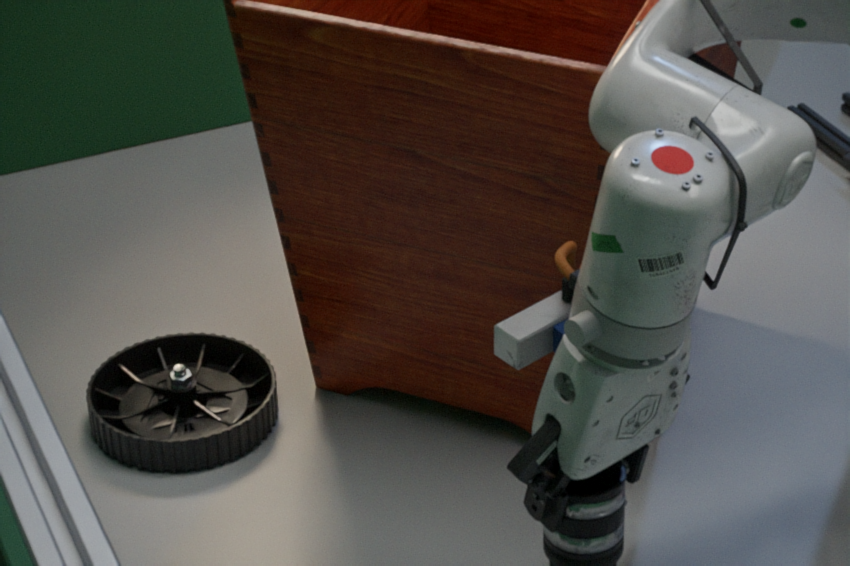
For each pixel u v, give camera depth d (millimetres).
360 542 1455
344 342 1577
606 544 1354
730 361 1642
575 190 1379
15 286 1772
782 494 1490
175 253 1813
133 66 1950
